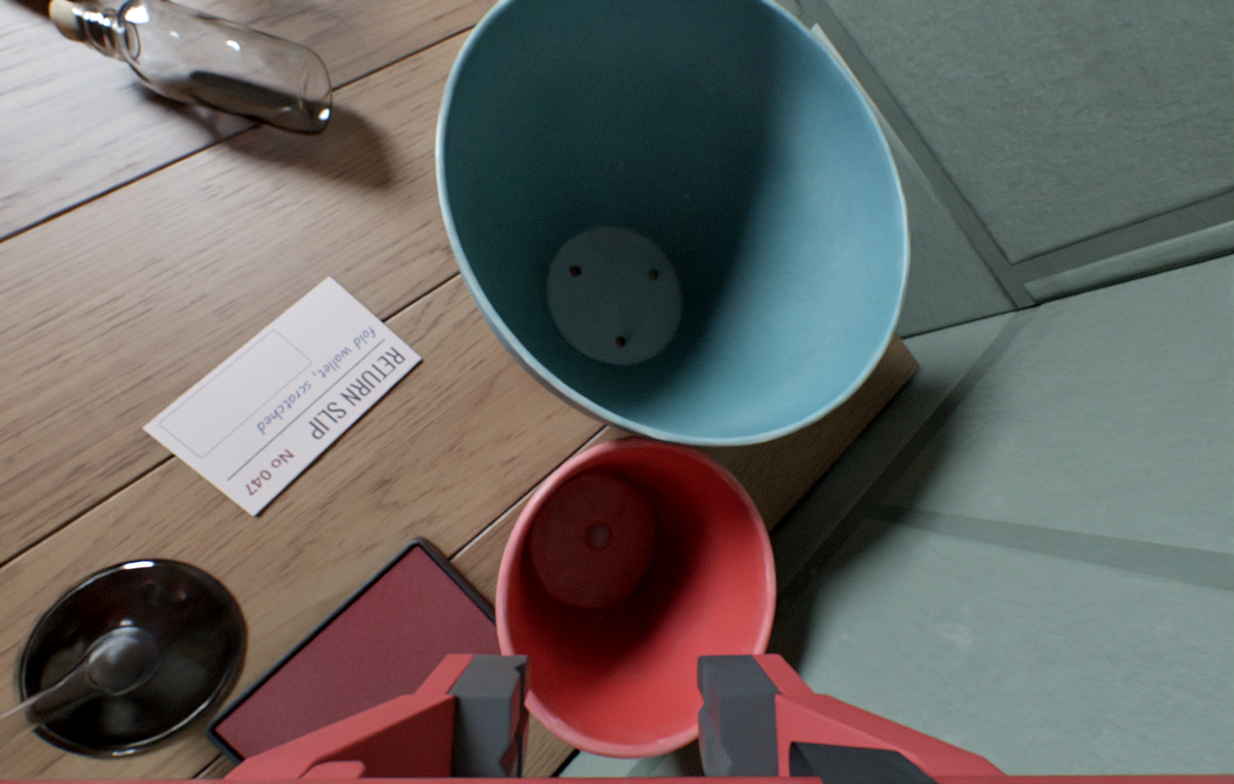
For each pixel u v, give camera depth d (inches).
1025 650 5.56
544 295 9.92
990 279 12.35
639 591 9.46
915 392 12.35
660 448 6.61
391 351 9.14
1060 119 9.41
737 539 7.29
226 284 8.57
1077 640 5.30
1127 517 6.09
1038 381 9.48
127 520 7.72
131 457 7.84
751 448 11.13
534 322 9.08
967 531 7.61
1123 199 9.44
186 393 8.13
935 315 14.24
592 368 9.66
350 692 7.91
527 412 9.78
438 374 9.39
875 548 8.55
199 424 8.12
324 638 7.91
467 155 6.48
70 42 8.41
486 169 7.28
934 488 8.90
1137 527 5.90
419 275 9.55
